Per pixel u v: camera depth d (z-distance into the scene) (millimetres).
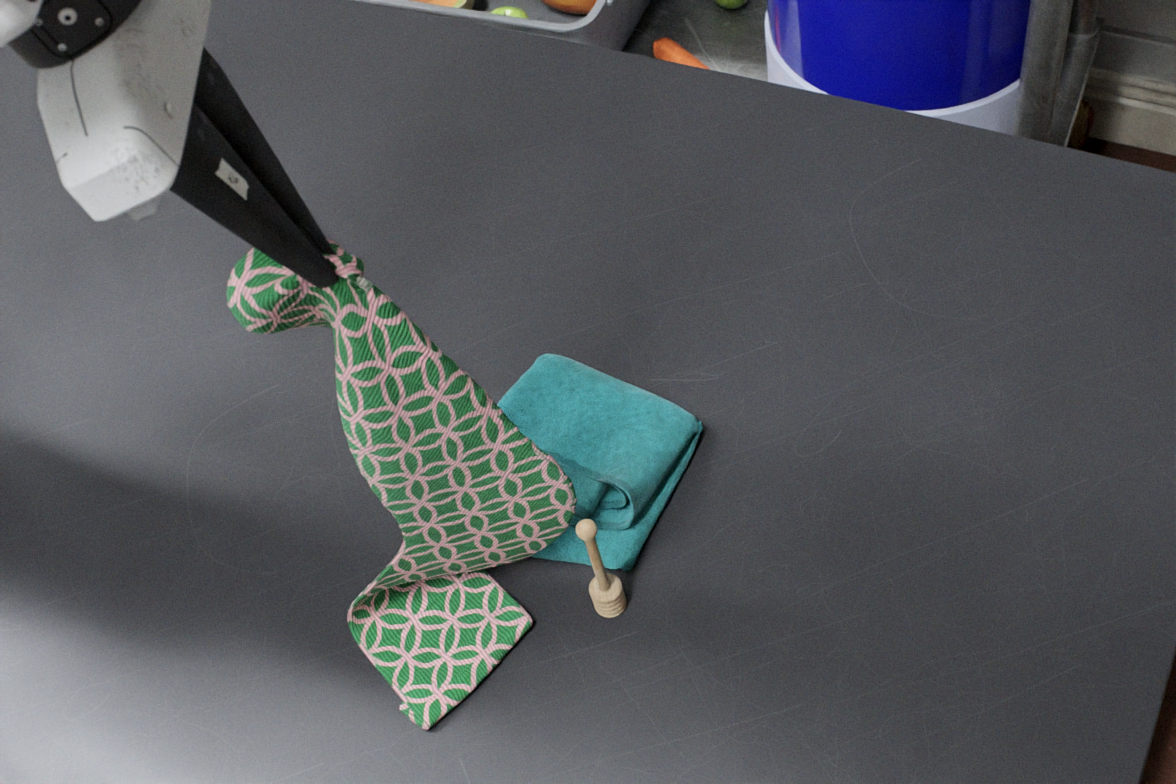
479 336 952
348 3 1193
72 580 888
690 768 753
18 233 1091
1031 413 848
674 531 840
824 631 787
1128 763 714
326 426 928
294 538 880
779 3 1439
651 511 838
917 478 835
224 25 1205
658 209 994
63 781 805
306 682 820
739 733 760
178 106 447
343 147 1085
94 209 434
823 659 777
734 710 768
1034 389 858
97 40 426
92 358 998
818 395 881
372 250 1015
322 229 1036
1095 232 922
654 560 831
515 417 882
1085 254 912
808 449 859
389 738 791
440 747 783
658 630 804
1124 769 712
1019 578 786
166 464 931
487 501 729
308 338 976
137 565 887
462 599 832
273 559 873
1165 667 741
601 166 1028
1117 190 940
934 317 902
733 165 1008
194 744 807
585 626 813
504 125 1070
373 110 1105
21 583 893
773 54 1523
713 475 859
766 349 908
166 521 903
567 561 838
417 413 640
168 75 447
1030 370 866
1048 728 733
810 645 784
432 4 1669
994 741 734
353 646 829
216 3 1226
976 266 920
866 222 957
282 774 787
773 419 876
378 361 603
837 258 943
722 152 1017
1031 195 949
